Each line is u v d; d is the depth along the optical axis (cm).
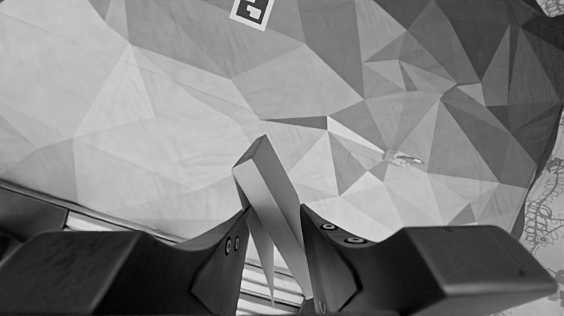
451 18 41.6
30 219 31.5
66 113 35.1
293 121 39.6
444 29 41.6
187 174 38.2
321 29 38.9
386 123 41.8
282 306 39.1
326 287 7.9
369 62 40.4
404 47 40.9
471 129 44.0
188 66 36.8
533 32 44.0
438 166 43.8
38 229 31.8
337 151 41.1
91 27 34.5
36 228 31.7
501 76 43.9
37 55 33.9
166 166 37.7
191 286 5.0
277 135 39.5
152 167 37.4
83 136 35.7
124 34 35.2
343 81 40.1
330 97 40.1
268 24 37.7
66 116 35.2
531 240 45.8
